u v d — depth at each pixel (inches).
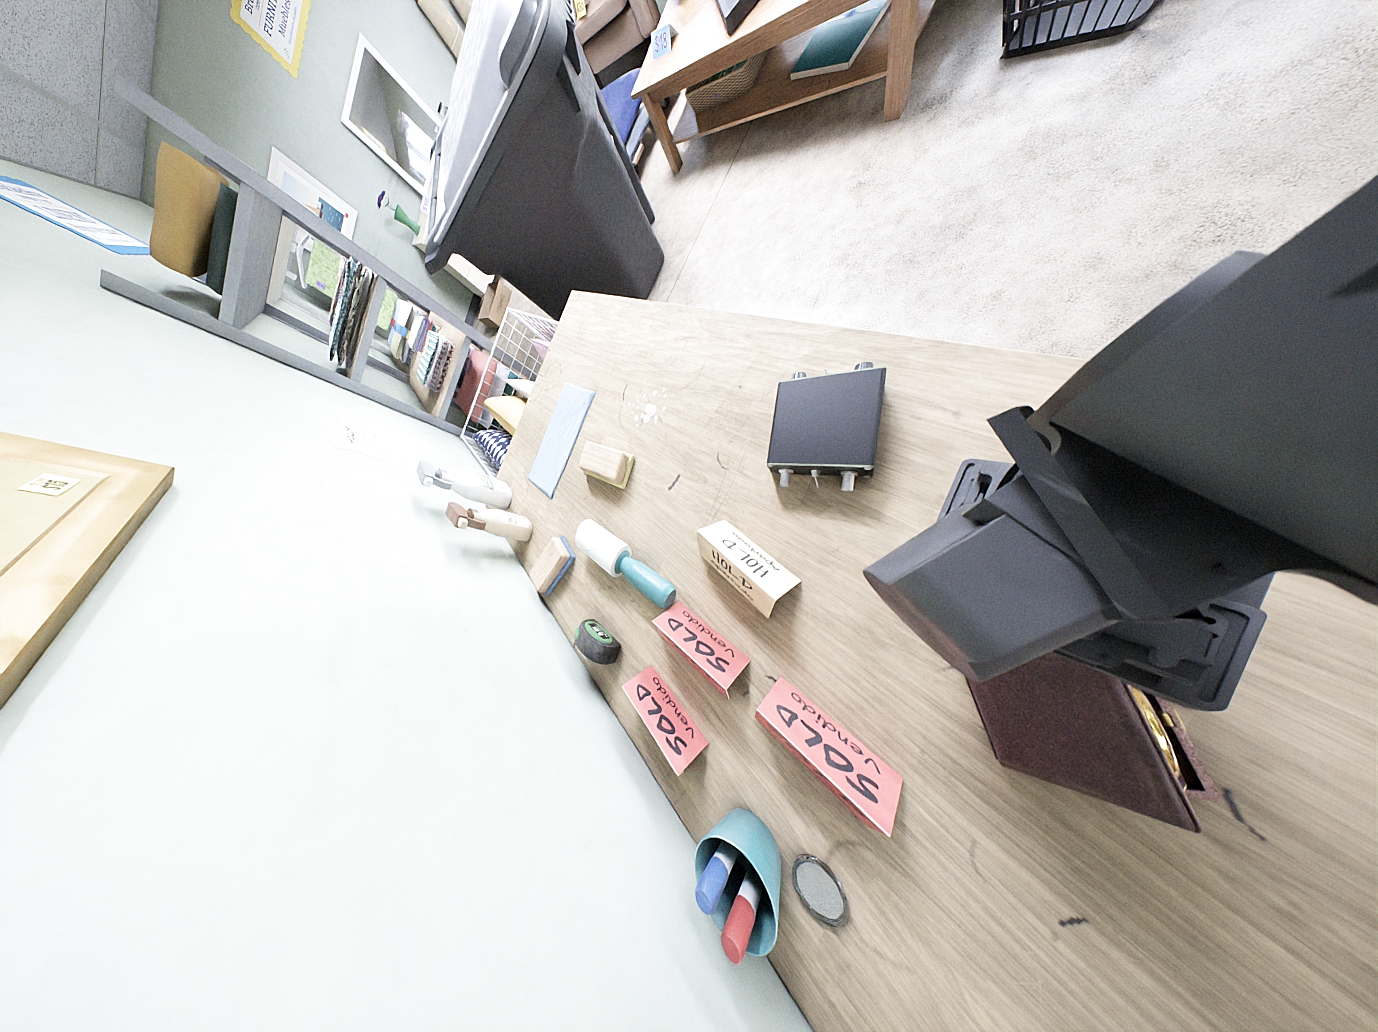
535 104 38.44
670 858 14.74
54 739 8.37
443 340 53.28
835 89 43.25
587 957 10.47
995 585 4.92
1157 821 8.36
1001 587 4.87
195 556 14.34
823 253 45.38
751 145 56.44
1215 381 3.15
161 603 12.16
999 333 32.55
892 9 34.47
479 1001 8.60
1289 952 7.15
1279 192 23.93
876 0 40.52
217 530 16.02
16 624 8.99
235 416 25.17
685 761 15.44
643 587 18.75
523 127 41.49
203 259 40.88
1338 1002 6.79
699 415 19.70
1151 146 28.09
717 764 15.88
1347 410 2.72
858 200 43.36
